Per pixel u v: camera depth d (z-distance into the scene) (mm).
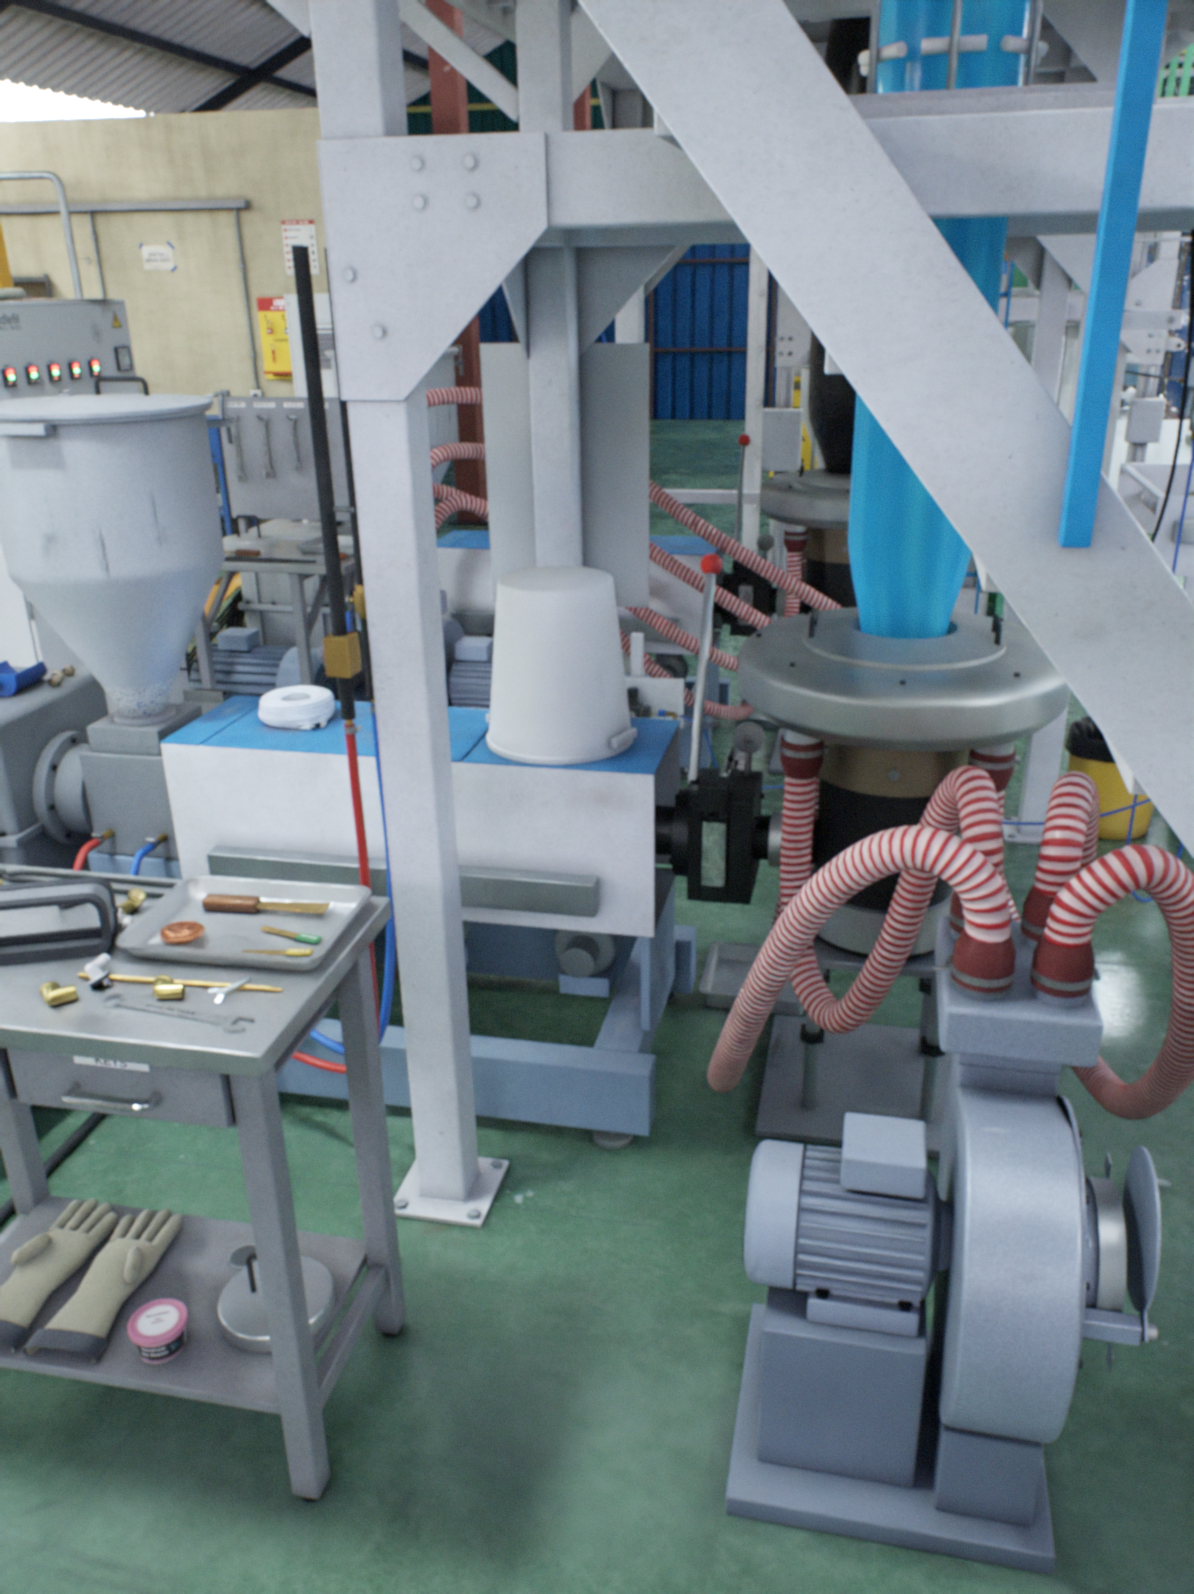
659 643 4784
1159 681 1417
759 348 6788
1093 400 1290
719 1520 1925
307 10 1798
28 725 2932
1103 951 3517
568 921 2747
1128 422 5988
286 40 12667
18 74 10750
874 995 2332
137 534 2616
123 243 9138
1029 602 1413
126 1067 1670
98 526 2581
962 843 1785
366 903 1966
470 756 2675
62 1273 2132
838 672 2343
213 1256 2195
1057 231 2626
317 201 8739
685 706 4959
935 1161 2693
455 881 2364
